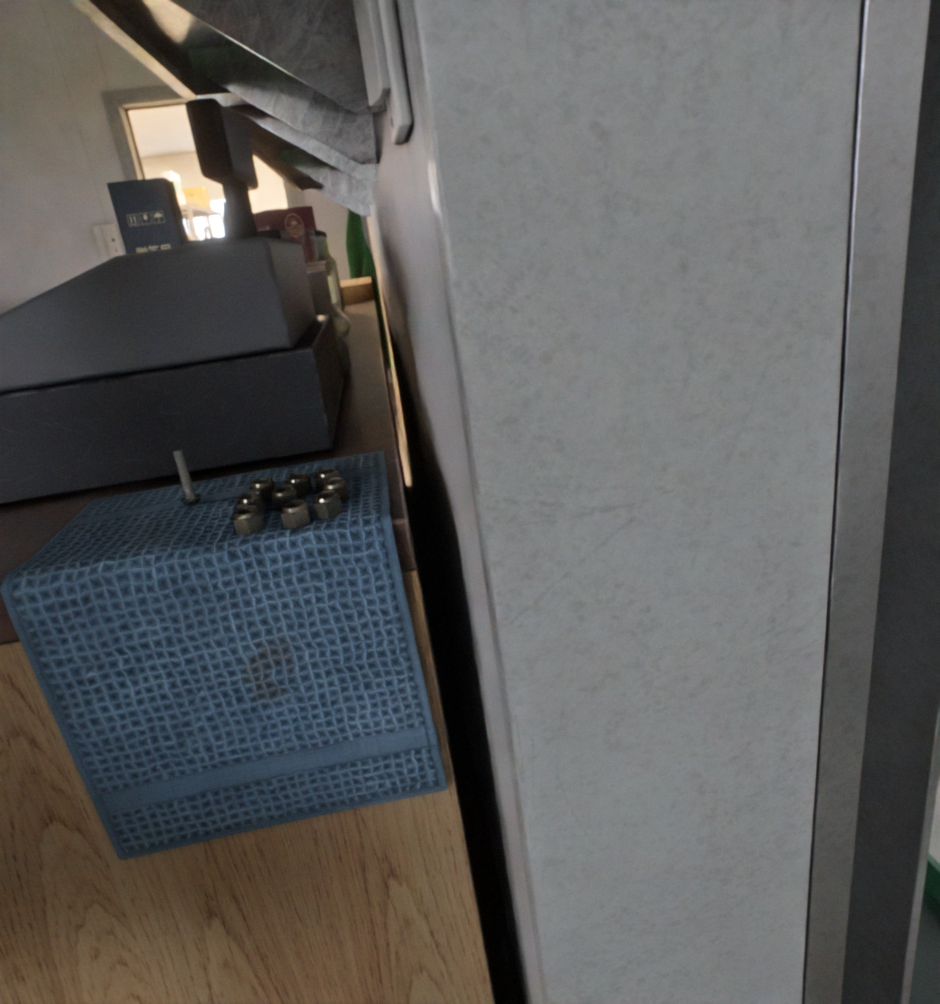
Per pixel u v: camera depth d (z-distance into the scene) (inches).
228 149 23.42
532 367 10.84
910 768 15.95
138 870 22.20
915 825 16.12
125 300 24.41
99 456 25.57
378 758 21.77
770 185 10.47
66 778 20.69
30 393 24.48
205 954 23.80
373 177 42.13
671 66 9.71
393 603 20.02
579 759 13.57
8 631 18.91
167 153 417.65
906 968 17.50
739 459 11.94
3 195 160.47
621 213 10.27
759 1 9.61
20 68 153.11
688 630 12.96
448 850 23.94
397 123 13.37
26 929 22.28
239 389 25.57
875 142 10.50
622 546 12.14
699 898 15.45
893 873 17.28
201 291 24.70
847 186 10.66
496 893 39.52
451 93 9.40
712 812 14.62
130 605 18.93
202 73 31.19
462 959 25.83
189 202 326.30
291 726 20.97
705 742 13.94
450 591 36.75
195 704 20.25
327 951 24.64
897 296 11.40
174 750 20.66
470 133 9.60
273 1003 25.07
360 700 20.97
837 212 10.77
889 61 10.14
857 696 14.18
